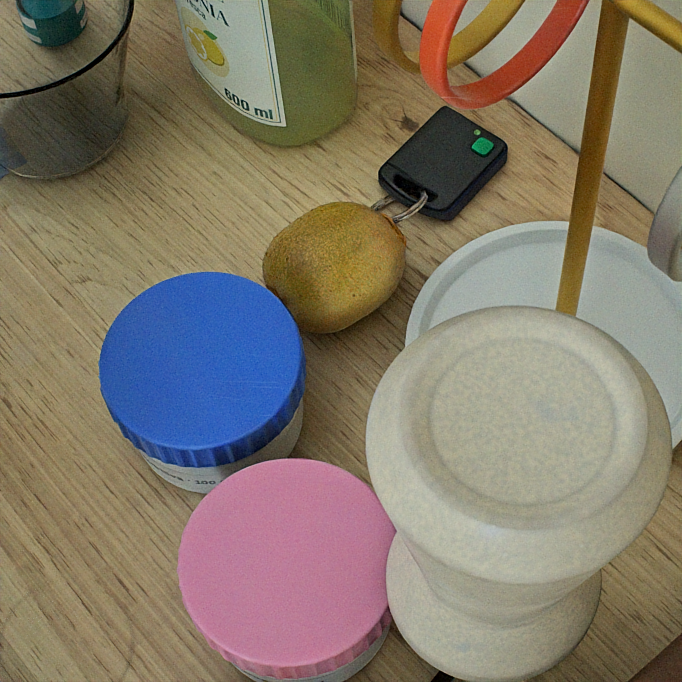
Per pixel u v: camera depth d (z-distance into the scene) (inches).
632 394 11.65
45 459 19.25
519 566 11.19
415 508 11.40
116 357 17.80
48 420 19.59
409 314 20.24
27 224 21.55
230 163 21.97
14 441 19.43
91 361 20.10
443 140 21.39
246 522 16.44
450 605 14.03
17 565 18.38
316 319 19.12
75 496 18.91
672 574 17.81
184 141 22.28
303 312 19.11
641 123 19.85
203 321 18.03
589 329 12.02
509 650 14.54
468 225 21.06
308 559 16.14
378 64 22.97
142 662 17.55
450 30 13.55
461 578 11.71
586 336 11.98
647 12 12.60
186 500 18.80
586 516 11.07
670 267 12.90
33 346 20.29
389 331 20.10
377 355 19.89
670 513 18.29
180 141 22.29
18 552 18.49
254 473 16.79
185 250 21.09
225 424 17.19
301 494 16.61
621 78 19.52
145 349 17.85
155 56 23.37
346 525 16.36
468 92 15.17
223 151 22.12
